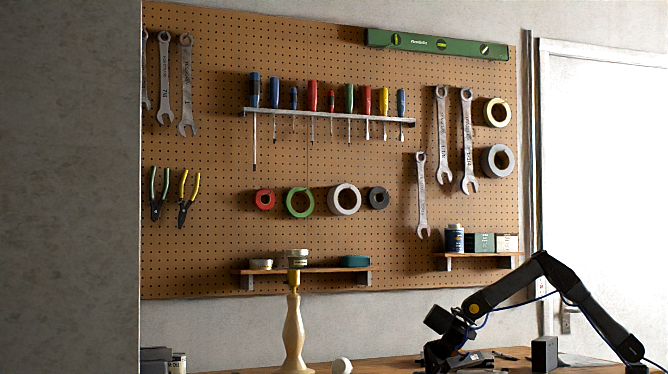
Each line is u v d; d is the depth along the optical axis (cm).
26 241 46.2
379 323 298.2
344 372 253.1
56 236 47.0
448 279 309.5
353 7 299.0
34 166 46.5
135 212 49.2
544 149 334.3
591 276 344.8
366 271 286.7
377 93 299.2
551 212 335.0
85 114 48.0
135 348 48.8
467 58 317.8
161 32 262.1
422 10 312.4
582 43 346.0
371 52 298.8
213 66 271.6
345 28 294.4
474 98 318.5
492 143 321.4
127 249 48.9
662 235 364.4
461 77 316.2
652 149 363.9
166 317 263.4
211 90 270.9
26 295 46.0
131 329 48.8
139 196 49.3
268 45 280.7
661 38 369.1
